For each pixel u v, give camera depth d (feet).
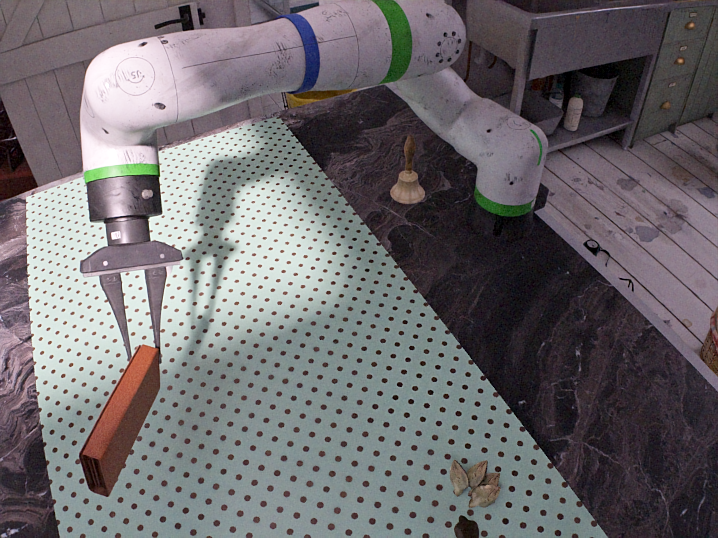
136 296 3.562
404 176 4.108
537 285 3.556
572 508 2.492
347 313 3.423
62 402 2.978
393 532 2.463
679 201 8.472
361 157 4.627
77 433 2.836
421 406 2.947
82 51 5.724
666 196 8.566
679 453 2.653
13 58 5.434
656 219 8.150
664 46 8.087
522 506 2.521
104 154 2.113
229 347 3.256
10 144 7.535
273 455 2.762
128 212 2.159
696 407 2.842
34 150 6.373
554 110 8.561
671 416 2.817
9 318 3.450
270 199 4.243
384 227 3.991
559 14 6.561
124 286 3.630
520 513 2.496
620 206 8.380
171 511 2.538
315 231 3.966
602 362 3.106
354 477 2.669
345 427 2.871
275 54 2.025
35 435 2.825
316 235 3.935
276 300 3.512
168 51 1.807
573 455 2.704
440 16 2.337
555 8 7.857
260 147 4.770
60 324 3.398
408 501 2.571
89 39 5.660
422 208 4.133
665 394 2.921
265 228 4.004
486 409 2.918
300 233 3.955
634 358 3.113
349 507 2.558
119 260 2.232
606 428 2.800
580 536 2.386
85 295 3.578
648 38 7.673
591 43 7.192
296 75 2.119
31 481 2.622
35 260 3.843
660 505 2.459
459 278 3.619
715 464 2.580
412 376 3.085
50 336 3.327
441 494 2.590
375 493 2.606
